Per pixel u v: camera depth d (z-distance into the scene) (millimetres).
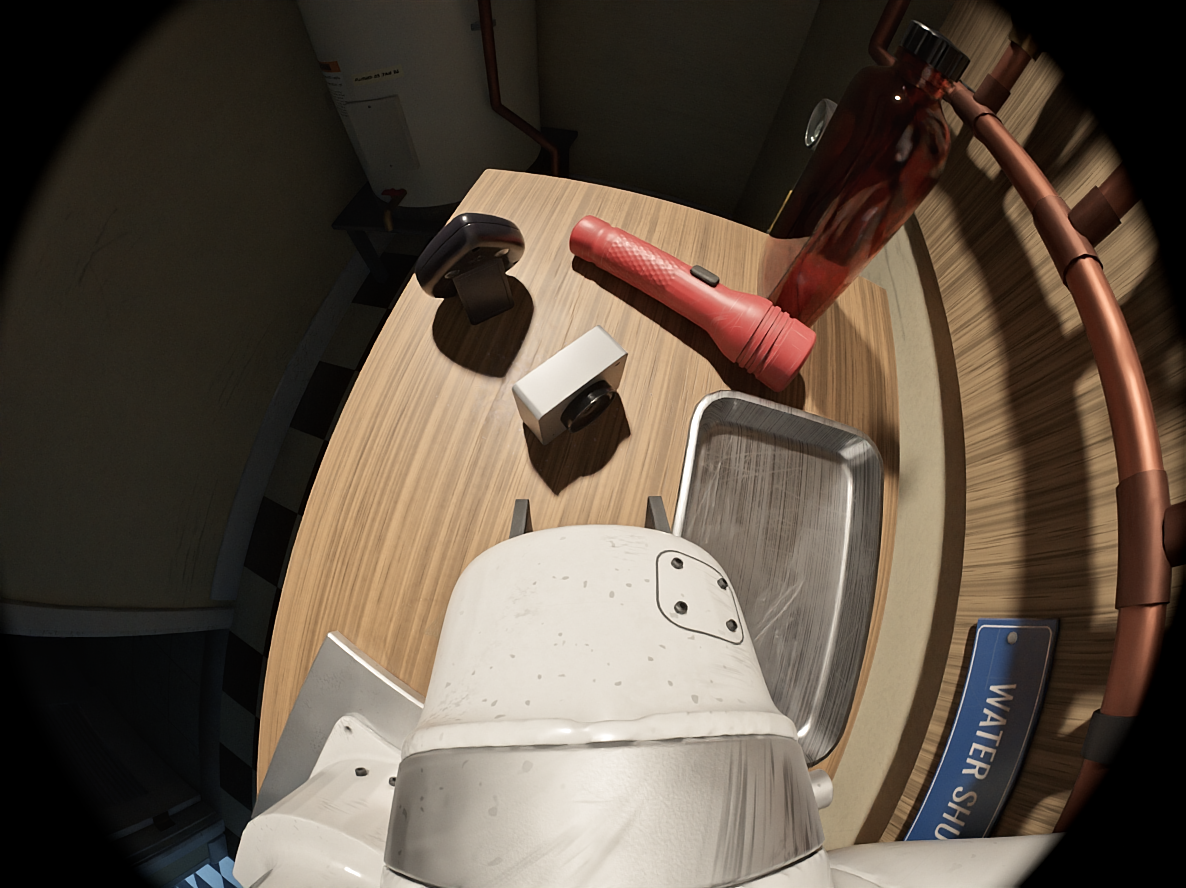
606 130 1002
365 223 879
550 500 209
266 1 258
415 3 331
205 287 590
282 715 165
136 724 655
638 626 66
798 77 575
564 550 83
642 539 87
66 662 576
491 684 59
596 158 1122
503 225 186
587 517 208
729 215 1185
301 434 1033
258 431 917
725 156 971
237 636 851
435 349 231
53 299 202
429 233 872
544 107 955
